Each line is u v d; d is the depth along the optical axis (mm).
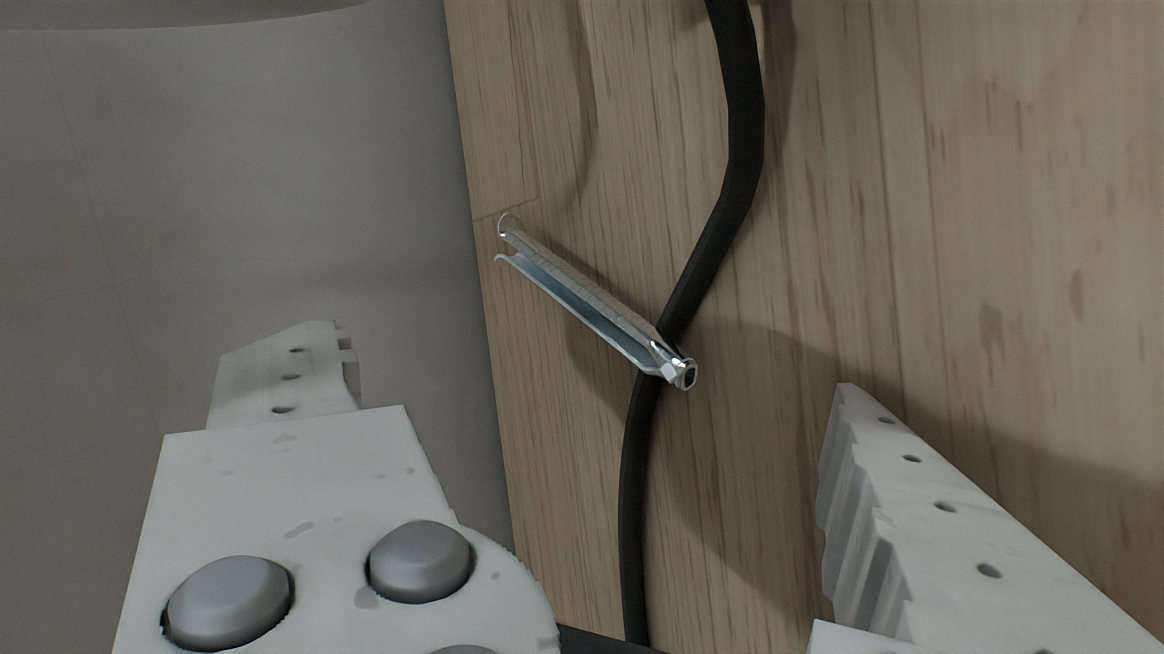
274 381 85
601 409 162
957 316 91
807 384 113
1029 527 88
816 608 118
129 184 165
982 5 84
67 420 158
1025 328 85
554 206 167
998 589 58
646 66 134
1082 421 81
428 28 204
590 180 153
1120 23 74
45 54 157
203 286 173
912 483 74
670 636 152
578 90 153
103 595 161
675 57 127
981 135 86
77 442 159
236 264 176
